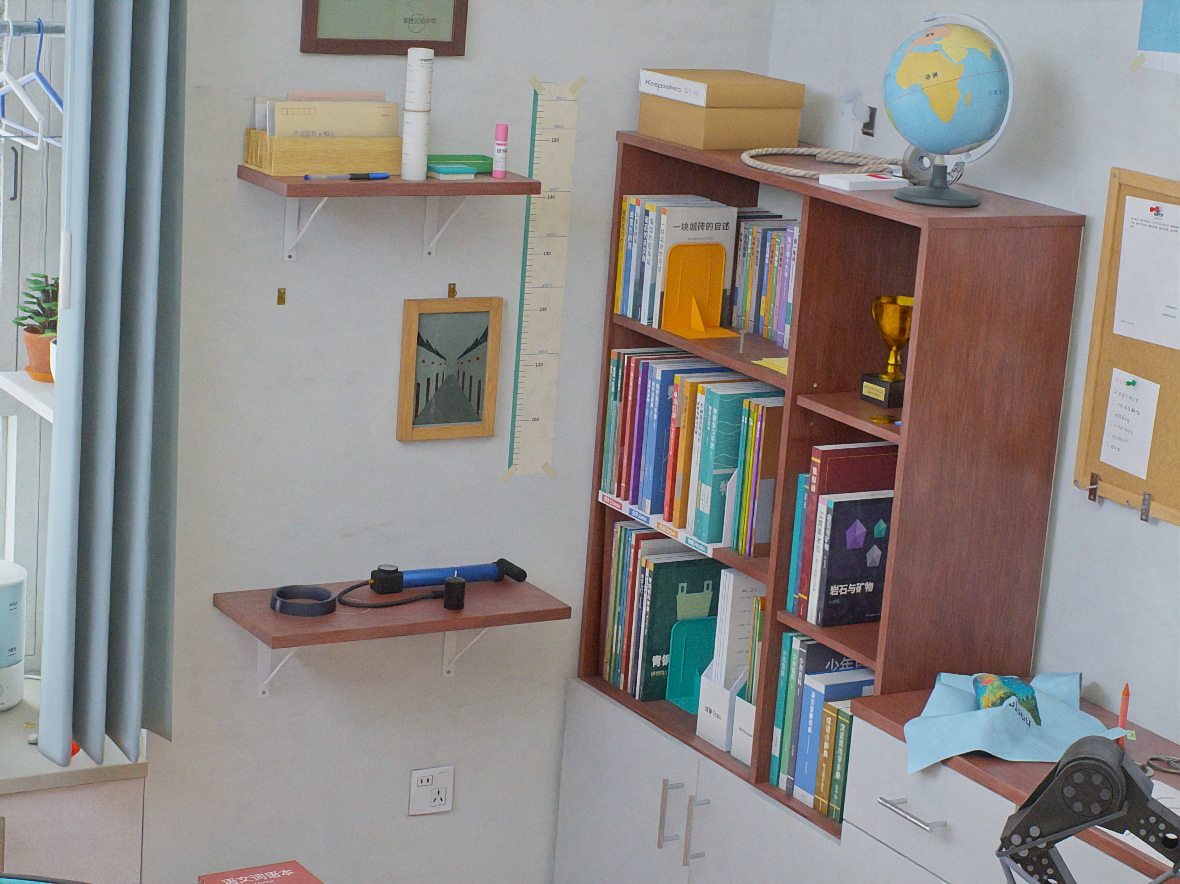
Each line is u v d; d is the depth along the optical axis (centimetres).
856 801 414.4
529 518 487.4
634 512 478.0
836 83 472.7
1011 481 420.9
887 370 431.6
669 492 468.9
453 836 495.6
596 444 487.7
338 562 469.6
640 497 476.4
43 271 480.3
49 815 452.4
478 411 475.1
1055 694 413.6
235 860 473.5
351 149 438.4
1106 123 413.2
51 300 463.5
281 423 457.5
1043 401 420.2
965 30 408.6
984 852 388.0
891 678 418.1
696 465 460.6
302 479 462.1
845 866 417.9
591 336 484.8
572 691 496.2
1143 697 413.4
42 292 462.7
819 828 432.8
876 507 434.9
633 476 478.4
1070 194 421.3
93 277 426.7
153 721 453.6
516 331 476.6
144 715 454.8
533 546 489.3
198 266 442.9
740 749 458.9
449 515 478.7
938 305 405.1
